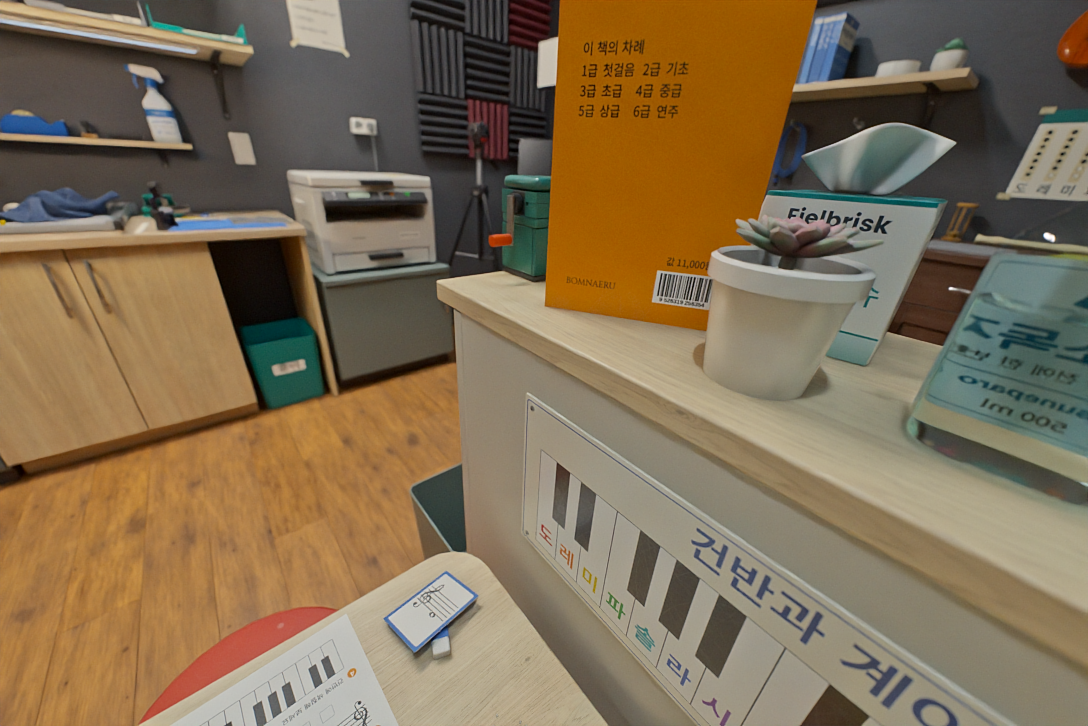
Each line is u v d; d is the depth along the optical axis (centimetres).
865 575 19.7
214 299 145.3
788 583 22.7
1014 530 17.2
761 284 23.0
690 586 28.7
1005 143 131.8
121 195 158.7
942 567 17.1
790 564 22.7
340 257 172.4
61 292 118.3
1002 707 16.8
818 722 23.4
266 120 178.3
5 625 92.7
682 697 32.5
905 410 26.0
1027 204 131.3
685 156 32.4
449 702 38.4
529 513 45.2
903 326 129.0
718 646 28.0
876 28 148.3
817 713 23.3
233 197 180.7
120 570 106.3
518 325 37.7
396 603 46.8
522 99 249.7
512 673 40.8
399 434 165.1
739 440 23.0
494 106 240.9
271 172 186.1
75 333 125.9
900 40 144.4
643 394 27.8
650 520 30.2
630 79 31.6
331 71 186.6
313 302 167.6
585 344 33.5
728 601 26.4
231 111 170.1
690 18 28.9
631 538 32.5
